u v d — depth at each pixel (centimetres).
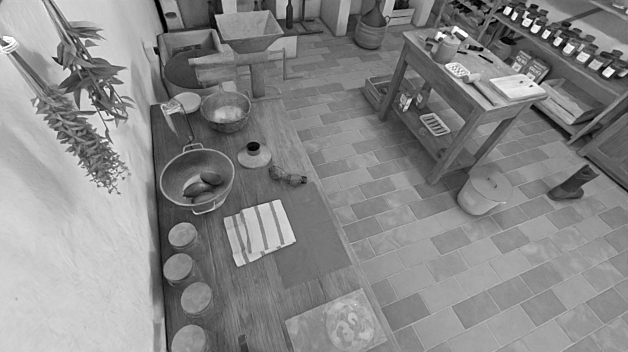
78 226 49.7
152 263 81.2
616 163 232.5
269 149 119.9
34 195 40.8
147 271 75.9
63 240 44.6
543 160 250.9
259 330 79.0
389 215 204.3
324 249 94.7
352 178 222.2
